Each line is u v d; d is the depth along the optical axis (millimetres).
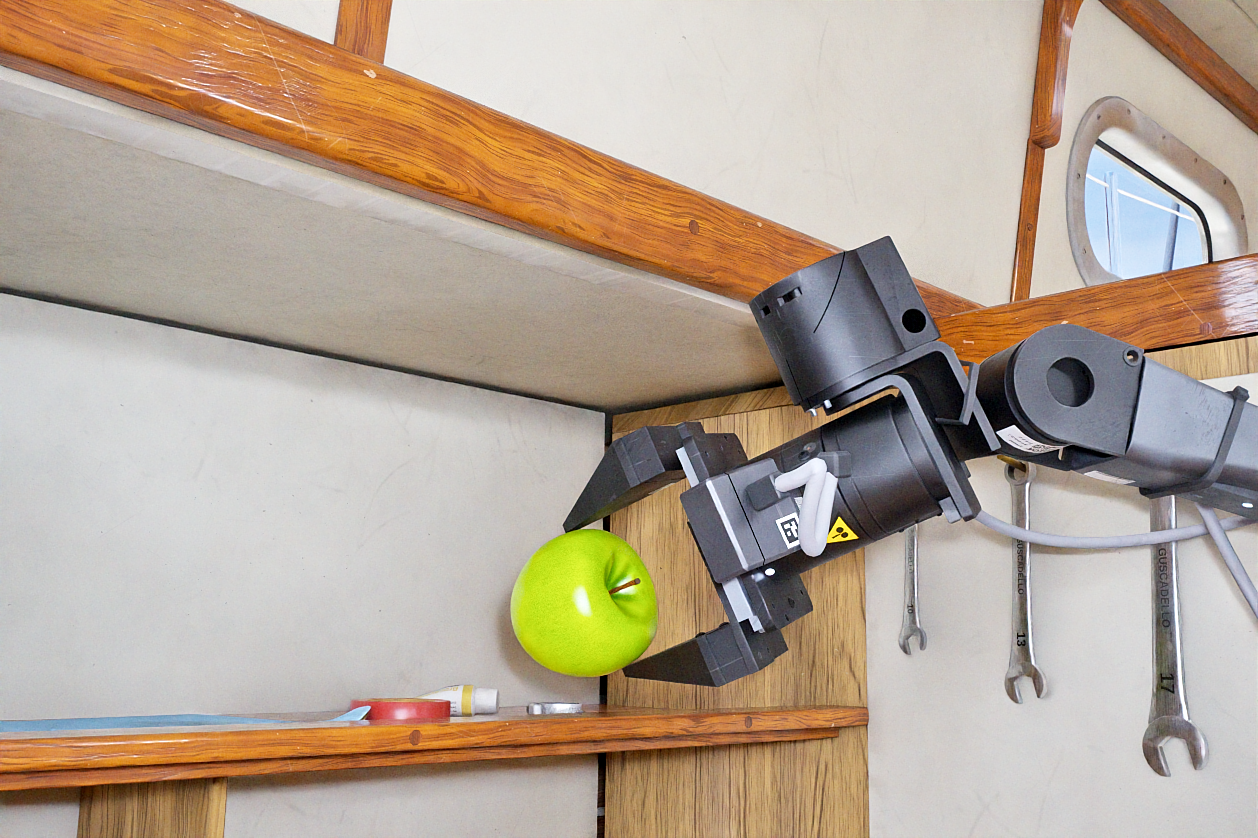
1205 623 790
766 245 842
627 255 755
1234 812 763
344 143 609
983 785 884
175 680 893
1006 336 930
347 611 999
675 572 1140
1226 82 1401
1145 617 818
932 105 1015
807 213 907
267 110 579
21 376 841
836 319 567
